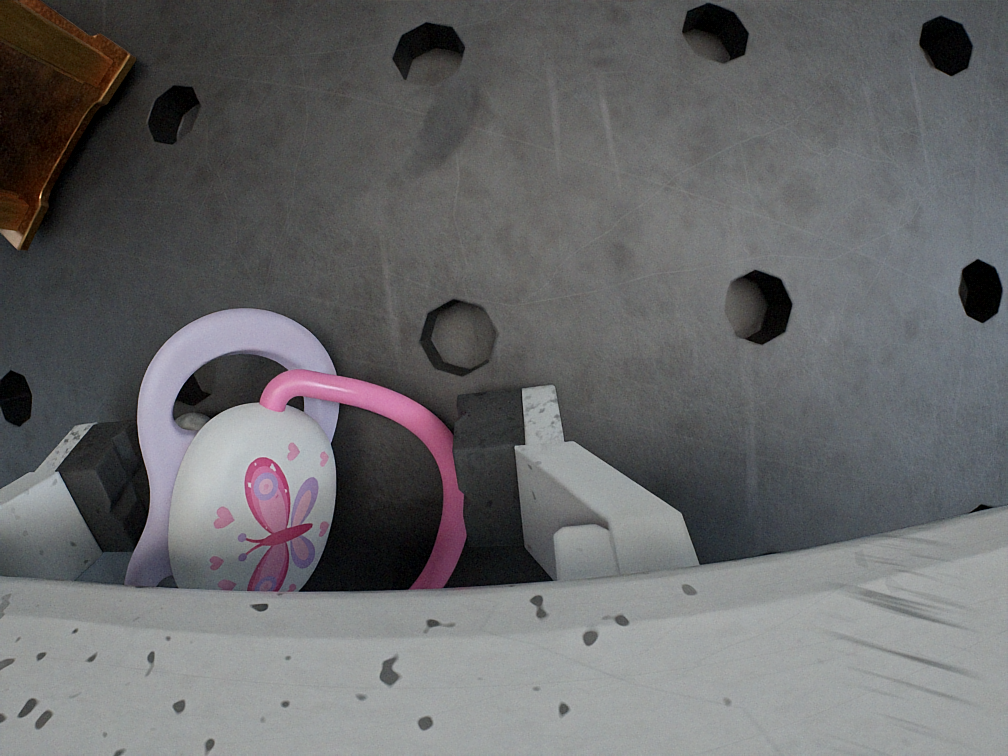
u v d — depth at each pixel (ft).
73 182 0.330
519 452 0.252
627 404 0.333
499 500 0.272
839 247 0.319
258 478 0.259
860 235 0.318
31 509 0.248
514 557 0.345
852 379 0.327
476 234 0.326
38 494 0.251
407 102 0.320
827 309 0.323
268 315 0.285
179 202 0.330
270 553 0.272
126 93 0.323
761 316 0.364
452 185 0.324
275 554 0.275
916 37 0.301
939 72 0.302
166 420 0.247
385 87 0.319
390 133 0.322
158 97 0.323
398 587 0.350
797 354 0.327
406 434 0.340
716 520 0.339
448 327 0.372
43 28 0.244
